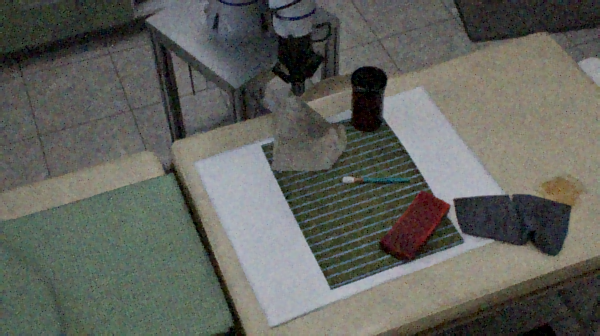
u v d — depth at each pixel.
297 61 1.873
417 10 3.402
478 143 2.001
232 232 1.847
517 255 1.791
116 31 3.332
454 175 1.936
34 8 3.049
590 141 1.995
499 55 2.198
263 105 2.884
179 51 2.308
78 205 1.888
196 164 1.978
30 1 3.023
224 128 2.062
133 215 1.855
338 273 1.765
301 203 1.889
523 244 1.809
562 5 3.192
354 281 1.756
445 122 2.046
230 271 1.784
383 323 1.695
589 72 2.253
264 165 1.971
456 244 1.806
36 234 1.829
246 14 2.234
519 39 2.244
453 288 1.742
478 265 1.777
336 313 1.710
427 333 1.765
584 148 1.982
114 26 3.312
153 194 1.896
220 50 2.267
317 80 3.155
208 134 2.046
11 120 3.055
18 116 3.068
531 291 1.793
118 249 1.800
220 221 1.867
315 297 1.733
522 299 1.816
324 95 2.382
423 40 3.284
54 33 3.153
